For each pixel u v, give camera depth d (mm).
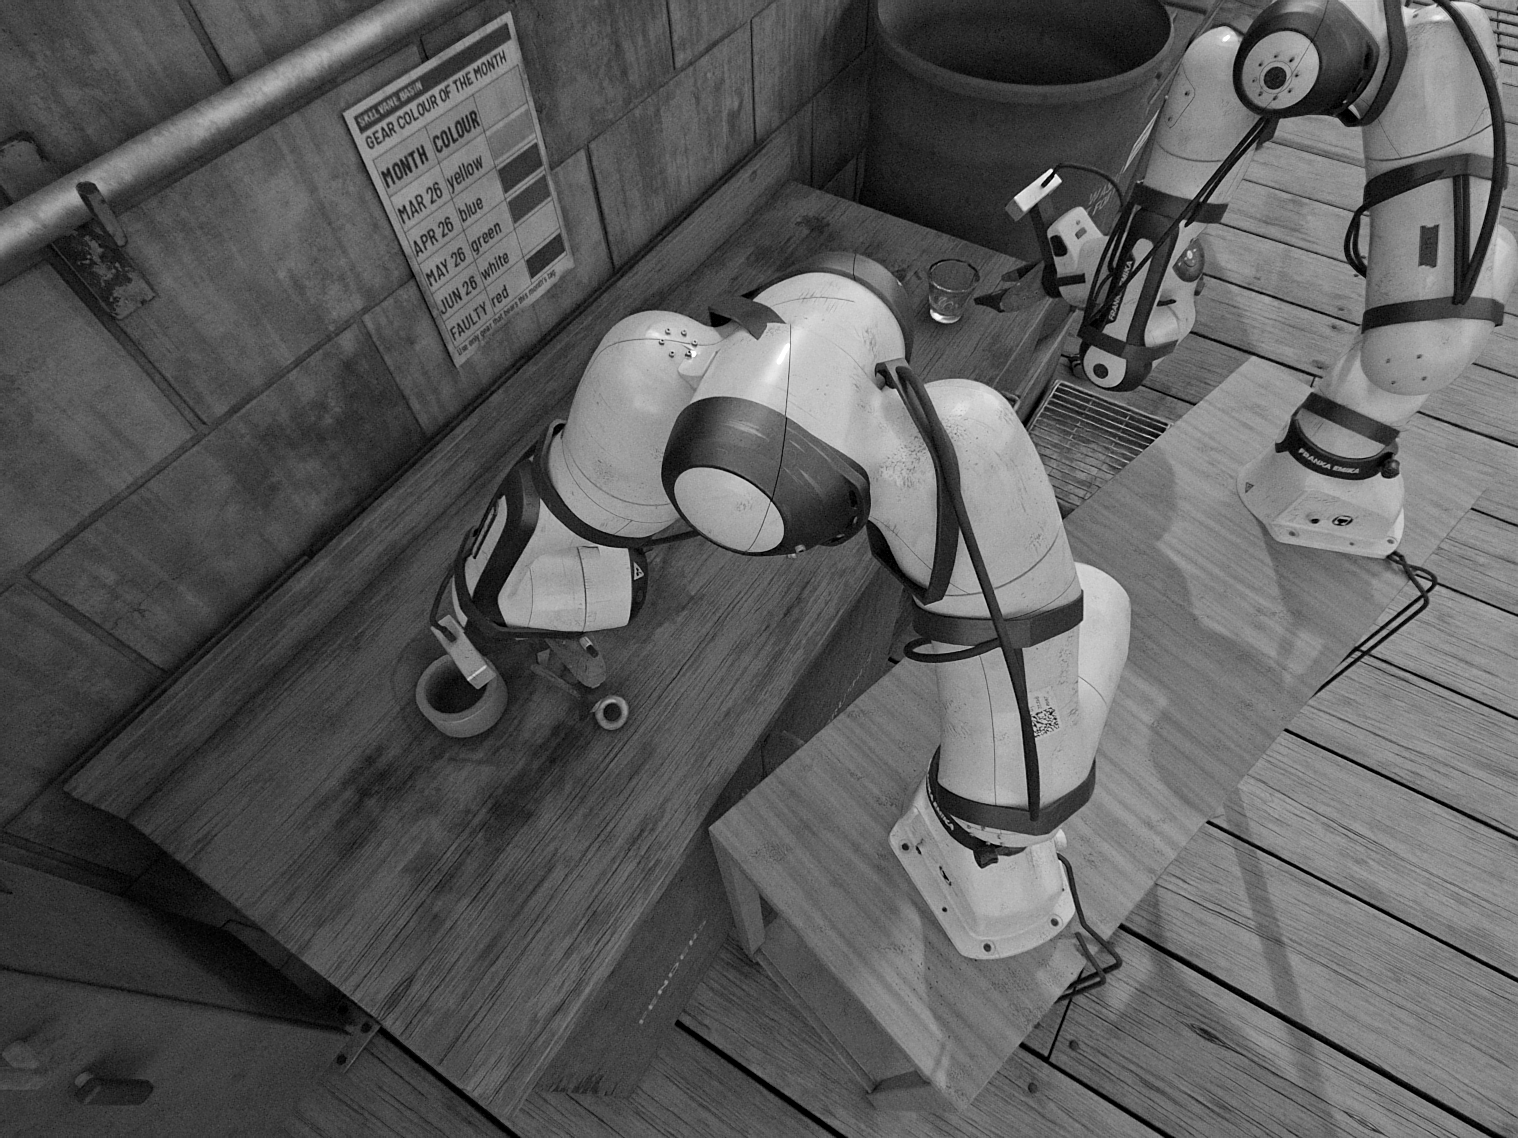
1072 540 1172
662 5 1229
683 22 1284
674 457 455
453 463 1204
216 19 755
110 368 809
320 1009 1112
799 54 1600
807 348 466
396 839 980
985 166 1570
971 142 1547
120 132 731
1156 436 2405
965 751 609
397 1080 1600
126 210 765
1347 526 1149
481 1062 860
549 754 1035
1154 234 995
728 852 948
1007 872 843
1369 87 798
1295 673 1062
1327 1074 1603
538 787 1013
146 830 987
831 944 894
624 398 518
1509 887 1784
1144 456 1254
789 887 925
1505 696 2019
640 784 1015
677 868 992
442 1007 886
